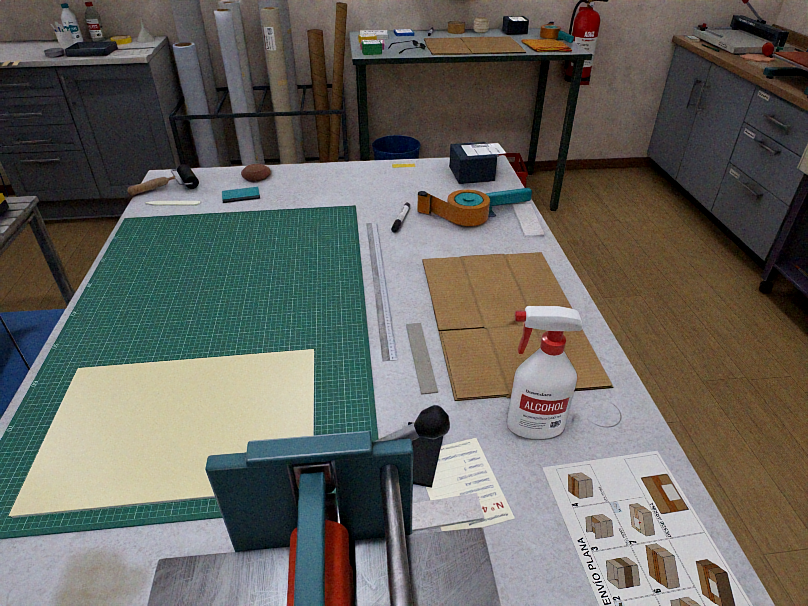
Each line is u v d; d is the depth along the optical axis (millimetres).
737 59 2955
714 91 3073
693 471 852
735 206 2968
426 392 976
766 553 1681
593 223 3261
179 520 779
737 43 3073
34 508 785
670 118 3516
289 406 940
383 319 1134
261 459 528
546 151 3754
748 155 2843
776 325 2537
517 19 3090
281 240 1369
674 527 778
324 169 1700
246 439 885
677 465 860
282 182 1629
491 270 1264
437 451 873
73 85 2779
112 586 708
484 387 979
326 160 3441
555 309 776
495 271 1261
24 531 763
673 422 2086
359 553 619
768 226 2737
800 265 2612
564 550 752
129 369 1006
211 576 597
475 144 1668
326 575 523
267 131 3464
